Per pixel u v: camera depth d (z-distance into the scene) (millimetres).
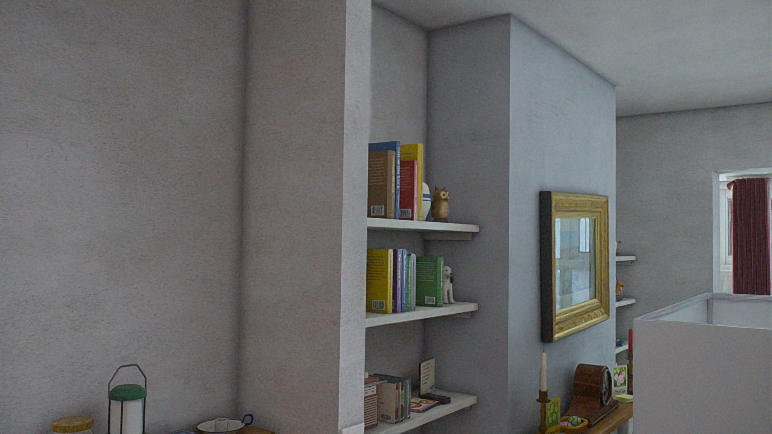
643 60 3001
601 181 3268
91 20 1466
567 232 2829
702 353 1743
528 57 2551
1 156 1307
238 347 1802
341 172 1619
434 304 2261
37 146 1365
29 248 1349
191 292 1677
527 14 2428
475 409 2431
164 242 1614
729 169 3927
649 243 4162
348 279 1627
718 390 1718
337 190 1624
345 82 1628
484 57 2477
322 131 1662
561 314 2719
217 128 1753
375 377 1990
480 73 2484
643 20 2472
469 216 2483
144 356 1564
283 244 1722
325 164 1651
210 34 1738
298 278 1686
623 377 3208
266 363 1738
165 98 1622
